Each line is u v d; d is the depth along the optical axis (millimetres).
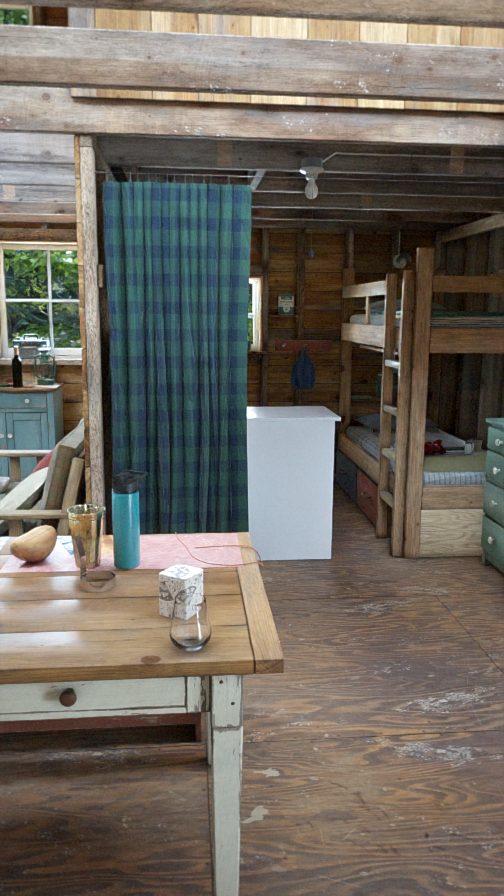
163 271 2905
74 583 1858
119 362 2950
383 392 4515
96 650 1493
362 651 3122
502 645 3191
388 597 3718
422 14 1653
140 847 1971
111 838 2003
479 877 1876
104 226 2862
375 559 4289
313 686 2827
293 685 2833
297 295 6029
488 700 2736
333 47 2218
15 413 5481
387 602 3653
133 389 2960
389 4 1642
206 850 1962
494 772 2307
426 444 4825
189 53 2181
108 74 2170
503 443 3881
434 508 4271
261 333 5959
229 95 2764
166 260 2886
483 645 3189
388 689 2809
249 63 2203
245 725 2556
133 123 2768
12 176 3890
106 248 2870
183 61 2184
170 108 2771
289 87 2226
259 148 3409
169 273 2900
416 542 4298
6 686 1479
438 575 4036
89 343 2915
